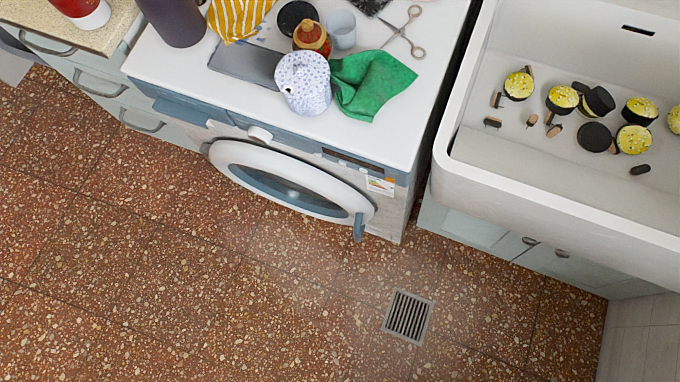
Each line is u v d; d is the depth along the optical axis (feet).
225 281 5.650
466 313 5.458
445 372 5.262
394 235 5.298
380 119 3.299
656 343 4.281
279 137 3.534
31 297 5.663
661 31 3.513
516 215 3.391
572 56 4.043
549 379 5.220
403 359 5.315
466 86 3.261
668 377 3.979
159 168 6.155
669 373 3.981
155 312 5.559
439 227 5.165
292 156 4.093
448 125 3.164
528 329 5.389
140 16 3.671
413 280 5.593
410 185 3.806
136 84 3.628
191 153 6.213
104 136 6.328
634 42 3.685
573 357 5.287
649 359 4.314
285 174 3.903
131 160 6.203
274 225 5.857
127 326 5.518
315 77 3.059
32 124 6.414
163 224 5.904
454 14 3.579
